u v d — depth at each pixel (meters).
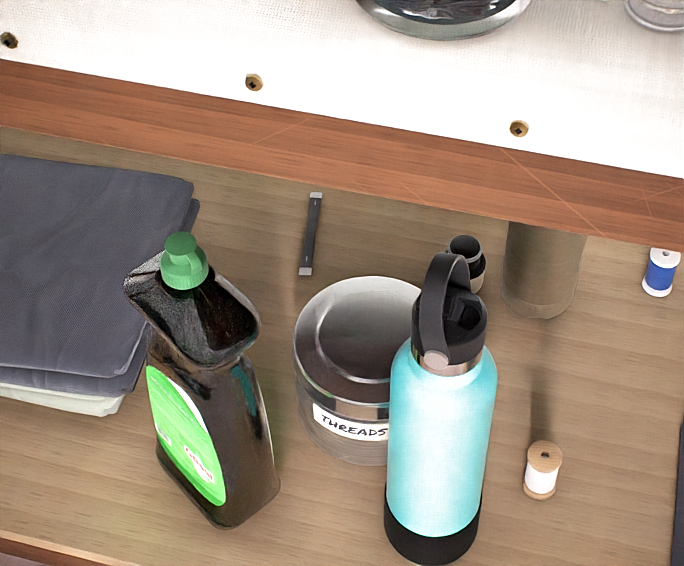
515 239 0.988
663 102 0.420
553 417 0.975
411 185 0.529
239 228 1.123
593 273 1.084
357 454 0.932
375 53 0.438
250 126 0.529
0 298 0.965
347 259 1.096
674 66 0.429
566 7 0.451
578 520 0.910
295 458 0.948
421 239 1.114
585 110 0.429
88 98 0.543
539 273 0.994
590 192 0.504
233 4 0.456
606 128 0.432
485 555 0.890
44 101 0.552
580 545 0.895
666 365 1.012
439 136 0.504
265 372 1.007
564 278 1.003
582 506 0.918
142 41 0.461
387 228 1.123
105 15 0.457
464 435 0.754
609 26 0.443
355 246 1.107
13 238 1.011
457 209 0.532
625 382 1.000
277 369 1.009
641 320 1.046
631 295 1.066
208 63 0.460
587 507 0.918
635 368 1.010
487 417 0.761
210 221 1.130
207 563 0.885
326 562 0.886
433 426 0.744
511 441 0.959
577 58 0.433
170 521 0.909
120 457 0.949
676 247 0.514
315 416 0.924
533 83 0.427
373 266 1.090
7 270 0.987
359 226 1.125
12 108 0.561
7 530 0.904
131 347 0.934
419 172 0.522
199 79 0.467
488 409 0.754
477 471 0.803
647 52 0.433
